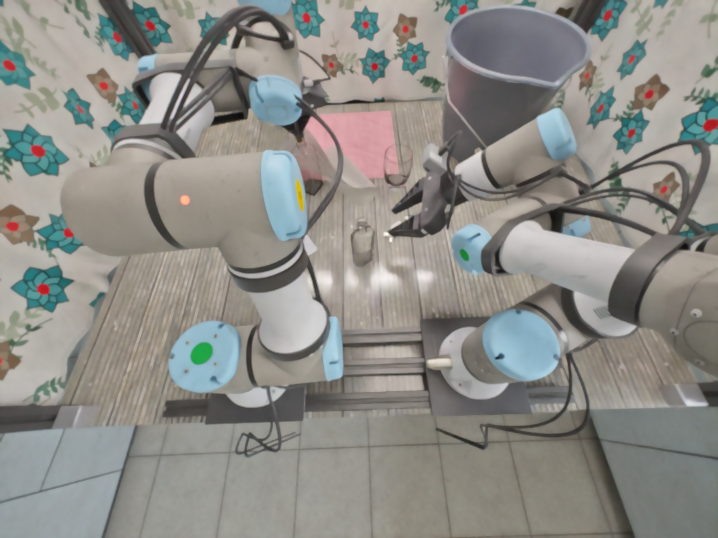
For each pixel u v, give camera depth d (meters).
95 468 0.970
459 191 0.422
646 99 0.629
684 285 0.174
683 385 0.505
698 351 0.174
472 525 1.047
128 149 0.230
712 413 0.714
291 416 0.499
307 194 0.780
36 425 0.481
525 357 0.338
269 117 0.351
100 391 0.561
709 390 0.490
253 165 0.206
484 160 0.384
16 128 0.506
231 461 1.158
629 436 0.946
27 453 0.784
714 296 0.160
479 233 0.327
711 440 0.719
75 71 0.618
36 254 0.525
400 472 1.125
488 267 0.312
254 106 0.330
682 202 0.218
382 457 1.150
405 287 0.644
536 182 0.344
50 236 0.556
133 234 0.210
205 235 0.217
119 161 0.222
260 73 0.315
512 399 0.501
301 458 1.156
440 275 0.656
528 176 0.354
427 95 0.955
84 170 0.211
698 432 0.747
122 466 1.073
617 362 0.559
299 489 1.110
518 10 0.671
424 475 1.119
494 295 0.630
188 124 0.287
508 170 0.368
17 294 0.499
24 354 0.520
